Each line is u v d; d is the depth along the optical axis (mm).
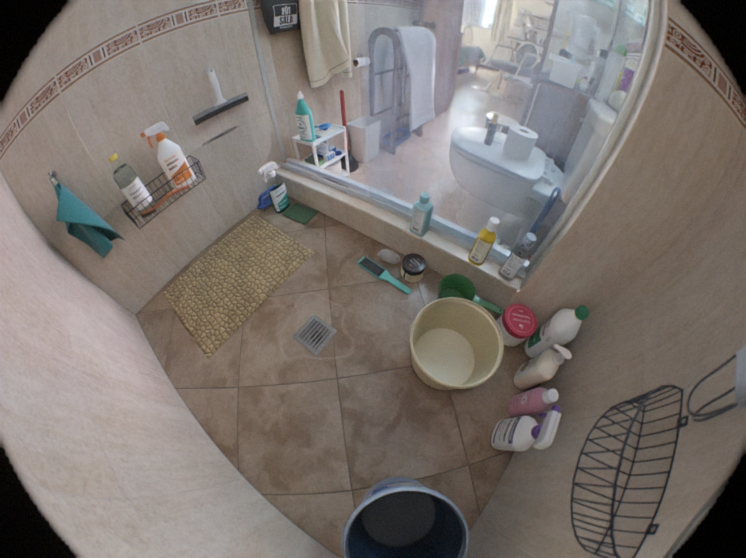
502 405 642
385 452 585
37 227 329
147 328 775
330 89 1129
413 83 1315
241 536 291
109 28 230
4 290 126
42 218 339
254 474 531
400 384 699
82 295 468
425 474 544
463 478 529
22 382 105
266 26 642
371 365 736
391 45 1156
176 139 670
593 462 273
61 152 326
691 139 178
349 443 601
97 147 435
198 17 447
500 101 2657
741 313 92
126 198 607
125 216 630
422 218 785
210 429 593
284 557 302
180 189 707
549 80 704
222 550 221
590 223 445
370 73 1229
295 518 467
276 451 577
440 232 852
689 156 199
